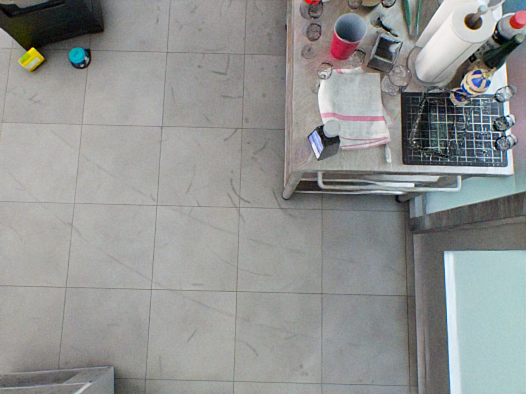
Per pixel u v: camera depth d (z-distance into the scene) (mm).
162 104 2088
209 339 1910
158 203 2009
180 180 2027
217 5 2176
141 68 2118
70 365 1889
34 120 2072
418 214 1932
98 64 2121
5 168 2032
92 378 1692
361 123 1190
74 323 1918
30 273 1953
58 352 1898
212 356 1898
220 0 2181
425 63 1146
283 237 1986
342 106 1196
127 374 1884
